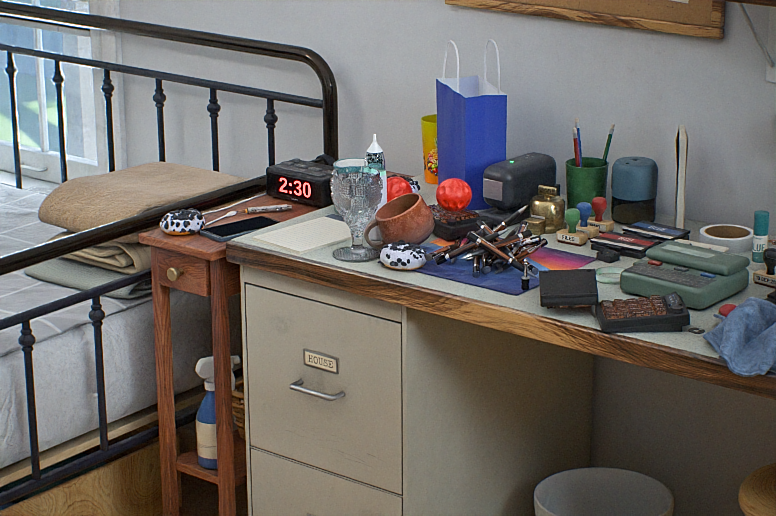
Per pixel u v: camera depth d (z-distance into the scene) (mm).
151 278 3705
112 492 3800
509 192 3408
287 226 3442
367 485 3312
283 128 4074
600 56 3521
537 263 3219
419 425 3248
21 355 3437
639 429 3674
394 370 3205
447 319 3255
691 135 3439
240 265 3378
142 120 4348
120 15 4308
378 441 3269
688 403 3587
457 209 3383
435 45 3759
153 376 3697
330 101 3886
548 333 2950
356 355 3252
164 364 3552
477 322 3035
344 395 3292
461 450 3366
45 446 3517
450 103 3543
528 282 3076
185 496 4129
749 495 3031
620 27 3478
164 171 3925
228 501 3535
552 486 3510
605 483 3548
